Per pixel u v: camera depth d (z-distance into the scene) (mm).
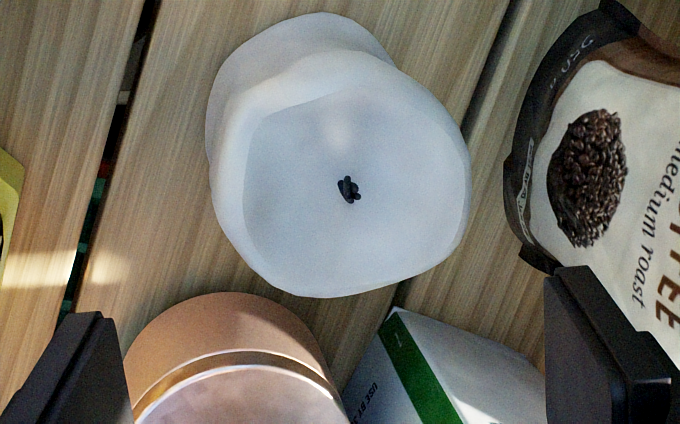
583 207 266
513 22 318
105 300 318
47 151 294
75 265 700
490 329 360
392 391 317
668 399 113
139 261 315
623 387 115
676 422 107
